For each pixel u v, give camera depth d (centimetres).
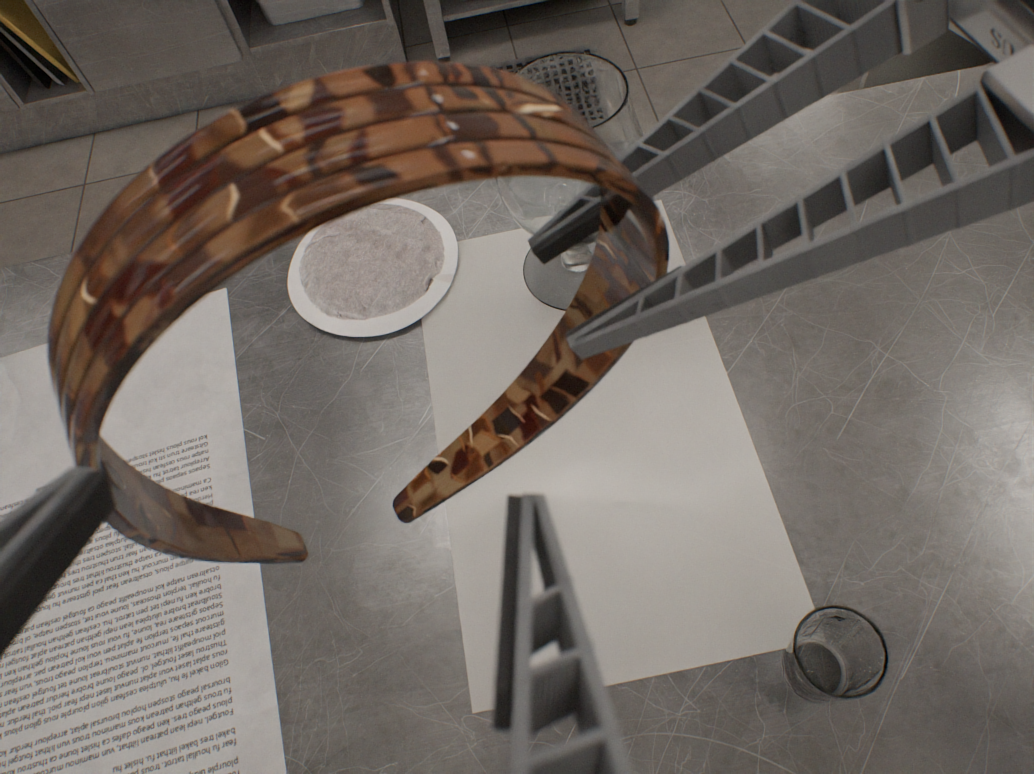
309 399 48.9
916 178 53.1
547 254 20.2
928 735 35.5
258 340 51.9
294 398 49.1
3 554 8.7
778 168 55.0
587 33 210.5
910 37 17.7
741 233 16.9
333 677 39.8
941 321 46.9
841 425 44.1
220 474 46.7
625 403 46.3
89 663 41.5
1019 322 46.3
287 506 45.2
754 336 47.8
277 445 47.4
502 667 7.8
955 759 34.8
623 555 41.4
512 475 44.6
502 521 43.2
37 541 9.0
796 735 36.1
